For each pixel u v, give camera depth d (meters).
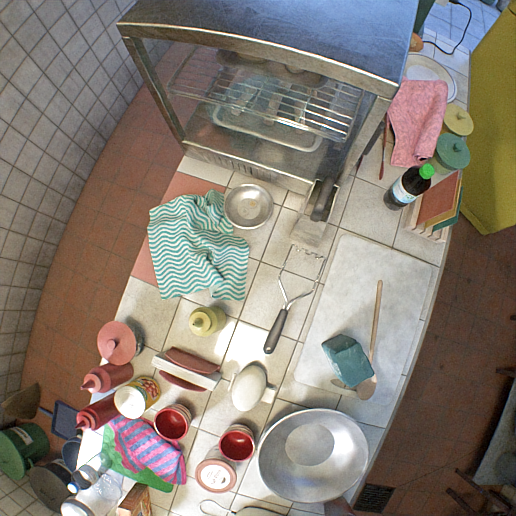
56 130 1.233
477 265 1.683
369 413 0.685
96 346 1.528
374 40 0.306
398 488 1.472
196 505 0.630
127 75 1.569
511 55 0.756
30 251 1.359
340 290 0.713
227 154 0.657
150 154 1.698
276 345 0.686
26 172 1.146
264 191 0.728
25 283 1.379
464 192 1.566
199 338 0.696
